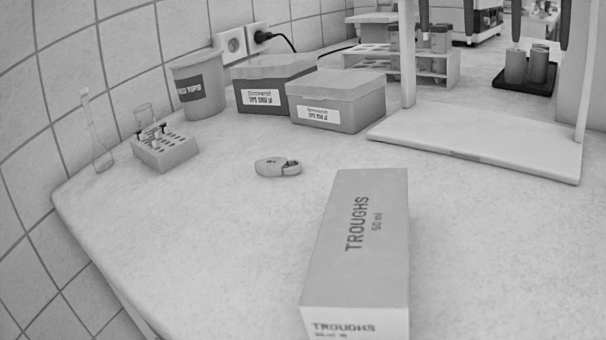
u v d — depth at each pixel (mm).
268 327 236
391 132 467
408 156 436
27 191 375
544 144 432
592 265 272
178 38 637
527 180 385
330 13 1105
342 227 246
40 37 314
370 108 508
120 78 534
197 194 386
